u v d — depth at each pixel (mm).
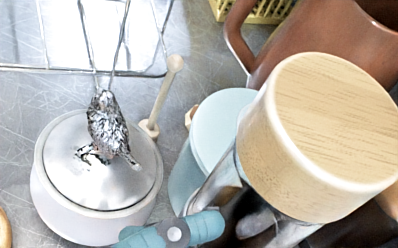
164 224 174
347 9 322
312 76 179
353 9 320
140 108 433
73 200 294
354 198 172
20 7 430
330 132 170
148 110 435
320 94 177
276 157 168
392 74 359
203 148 326
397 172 175
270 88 169
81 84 420
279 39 382
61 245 357
